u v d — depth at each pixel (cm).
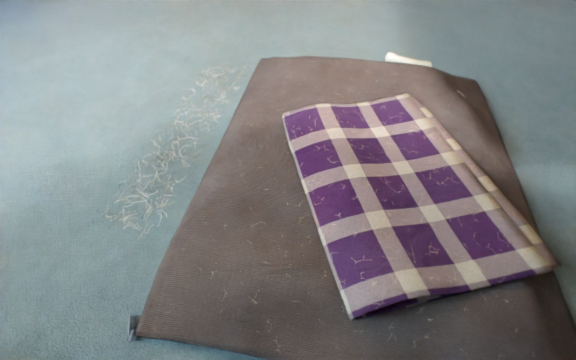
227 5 95.9
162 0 99.1
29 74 70.9
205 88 66.6
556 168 50.6
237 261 33.2
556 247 41.4
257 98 53.0
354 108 48.3
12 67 73.0
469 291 30.4
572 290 37.6
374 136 43.9
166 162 52.3
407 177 38.9
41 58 75.7
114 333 35.0
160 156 53.0
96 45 79.8
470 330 28.8
